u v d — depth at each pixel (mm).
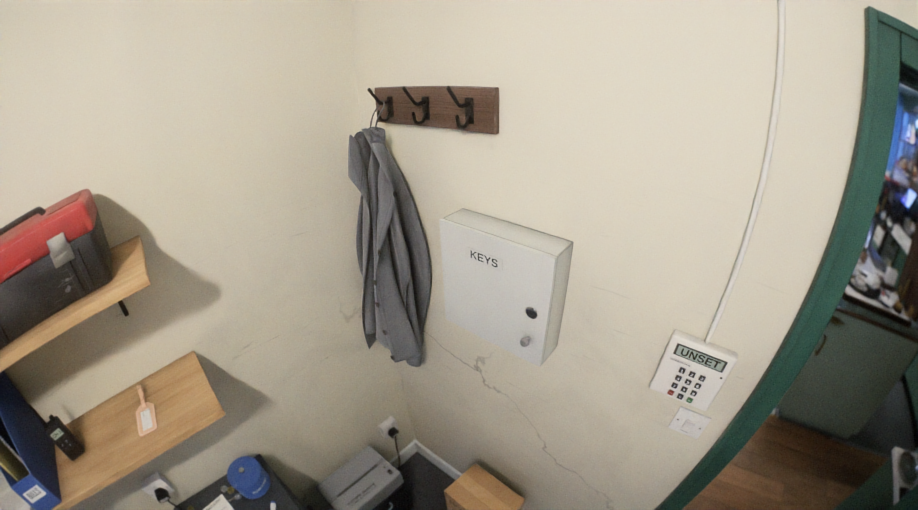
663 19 437
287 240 973
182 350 779
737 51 381
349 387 1339
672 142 518
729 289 521
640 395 751
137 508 656
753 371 534
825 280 374
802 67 316
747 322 522
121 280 456
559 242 727
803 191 386
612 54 522
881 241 2378
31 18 243
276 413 1084
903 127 2224
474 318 905
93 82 440
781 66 334
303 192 970
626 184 606
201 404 649
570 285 779
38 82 325
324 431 1289
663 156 539
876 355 1036
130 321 646
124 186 575
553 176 703
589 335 794
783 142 385
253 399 998
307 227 1014
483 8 636
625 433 824
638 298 674
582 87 585
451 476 1724
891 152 2574
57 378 473
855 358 1155
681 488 716
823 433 1394
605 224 666
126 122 537
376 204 943
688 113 480
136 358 668
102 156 513
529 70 638
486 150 787
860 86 252
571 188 686
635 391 757
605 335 763
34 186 386
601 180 637
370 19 845
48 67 333
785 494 1169
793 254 427
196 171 712
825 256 372
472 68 718
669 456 746
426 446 1787
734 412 585
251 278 911
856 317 1125
